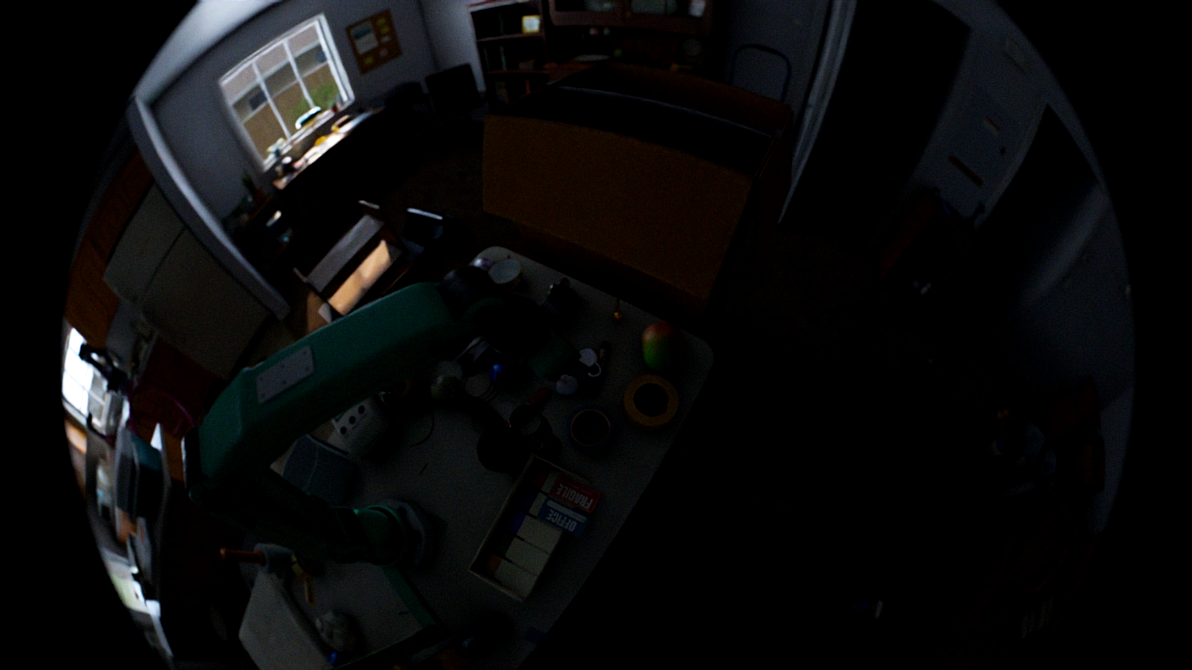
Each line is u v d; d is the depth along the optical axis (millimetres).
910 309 1714
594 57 1744
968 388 1403
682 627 1050
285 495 269
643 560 1202
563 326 411
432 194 2367
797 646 928
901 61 823
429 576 572
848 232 2043
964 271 1918
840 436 1379
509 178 701
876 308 1719
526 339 352
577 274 1014
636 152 531
